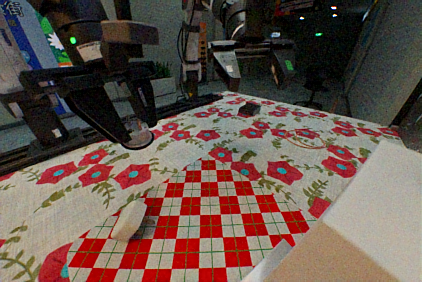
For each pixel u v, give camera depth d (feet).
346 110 9.532
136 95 0.621
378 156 0.235
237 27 0.759
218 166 1.087
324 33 31.238
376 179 0.190
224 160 1.160
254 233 0.671
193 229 0.691
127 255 0.592
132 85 0.601
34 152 1.119
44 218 0.728
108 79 0.531
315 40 32.756
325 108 9.854
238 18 0.785
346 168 1.058
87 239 0.642
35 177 0.988
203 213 0.763
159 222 0.720
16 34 6.078
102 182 0.959
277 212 0.761
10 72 0.891
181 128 1.666
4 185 0.914
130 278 0.526
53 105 1.165
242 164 1.117
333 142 1.382
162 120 1.872
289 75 0.596
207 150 1.283
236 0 0.866
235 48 0.761
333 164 1.101
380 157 0.232
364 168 0.210
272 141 1.407
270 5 23.355
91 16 0.424
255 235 0.663
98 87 0.486
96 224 0.712
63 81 0.394
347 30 28.550
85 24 0.418
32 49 6.650
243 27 0.725
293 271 0.207
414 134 1.236
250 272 0.537
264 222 0.716
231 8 0.836
